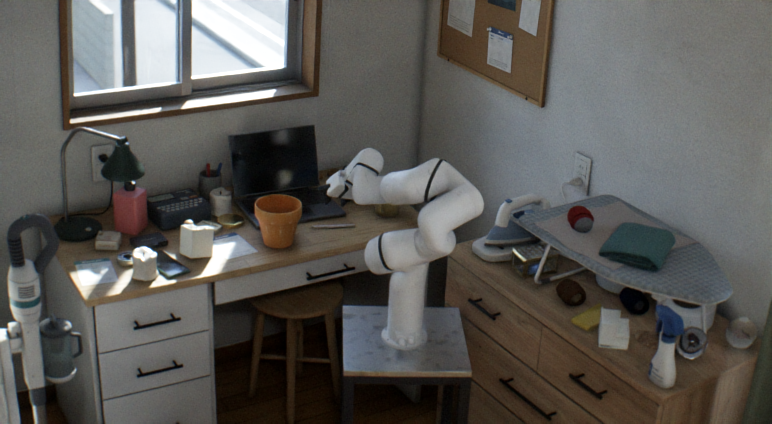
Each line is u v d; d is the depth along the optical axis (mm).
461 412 2746
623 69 3059
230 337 3703
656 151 2974
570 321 2721
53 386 3316
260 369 3682
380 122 3870
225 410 3417
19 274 2355
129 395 2885
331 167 3791
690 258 2671
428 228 2494
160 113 3340
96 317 2772
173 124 3387
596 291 2888
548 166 3372
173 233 3172
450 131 3808
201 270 2970
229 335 3699
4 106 3036
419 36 3881
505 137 3545
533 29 3359
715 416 2567
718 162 2786
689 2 2830
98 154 3244
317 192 3533
